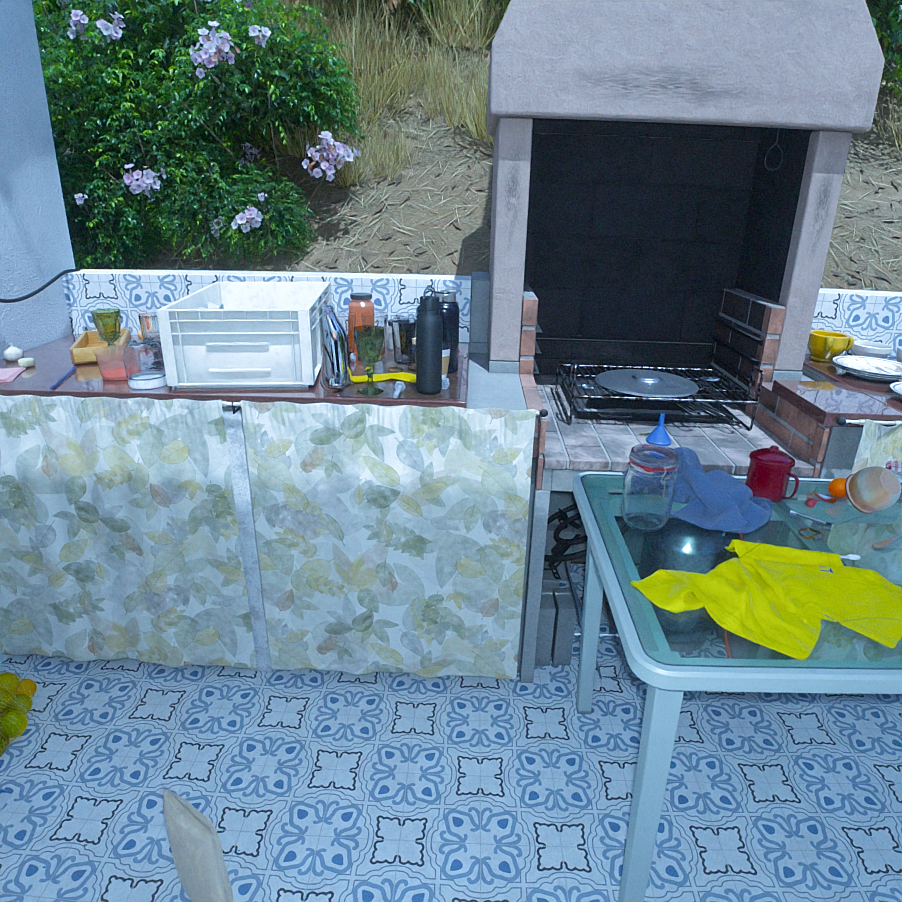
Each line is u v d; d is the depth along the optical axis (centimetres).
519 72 172.1
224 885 129.2
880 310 224.8
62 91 243.6
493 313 202.7
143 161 252.5
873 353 216.7
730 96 172.6
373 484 173.5
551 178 227.6
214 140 276.1
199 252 265.0
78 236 261.2
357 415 165.0
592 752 176.7
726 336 234.8
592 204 230.8
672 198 228.7
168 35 277.9
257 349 169.8
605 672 207.6
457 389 175.8
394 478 171.8
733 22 167.2
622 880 128.3
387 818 155.9
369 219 276.9
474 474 170.4
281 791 162.3
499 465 169.6
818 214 187.9
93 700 189.4
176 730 179.9
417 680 202.5
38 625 196.1
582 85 172.9
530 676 201.1
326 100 257.2
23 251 208.0
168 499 177.0
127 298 231.3
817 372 209.9
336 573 184.9
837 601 115.1
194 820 125.8
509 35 169.1
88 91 257.1
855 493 147.2
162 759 170.2
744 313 219.4
